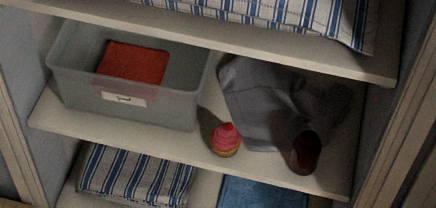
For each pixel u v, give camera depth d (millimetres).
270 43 1004
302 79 1385
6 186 1586
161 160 1643
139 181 1587
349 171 1289
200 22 1027
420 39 877
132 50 1444
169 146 1313
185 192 1588
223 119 1358
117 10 1038
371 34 985
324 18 941
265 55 999
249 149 1309
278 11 947
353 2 1007
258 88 1401
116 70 1410
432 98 934
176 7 997
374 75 972
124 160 1636
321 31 949
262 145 1313
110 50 1443
